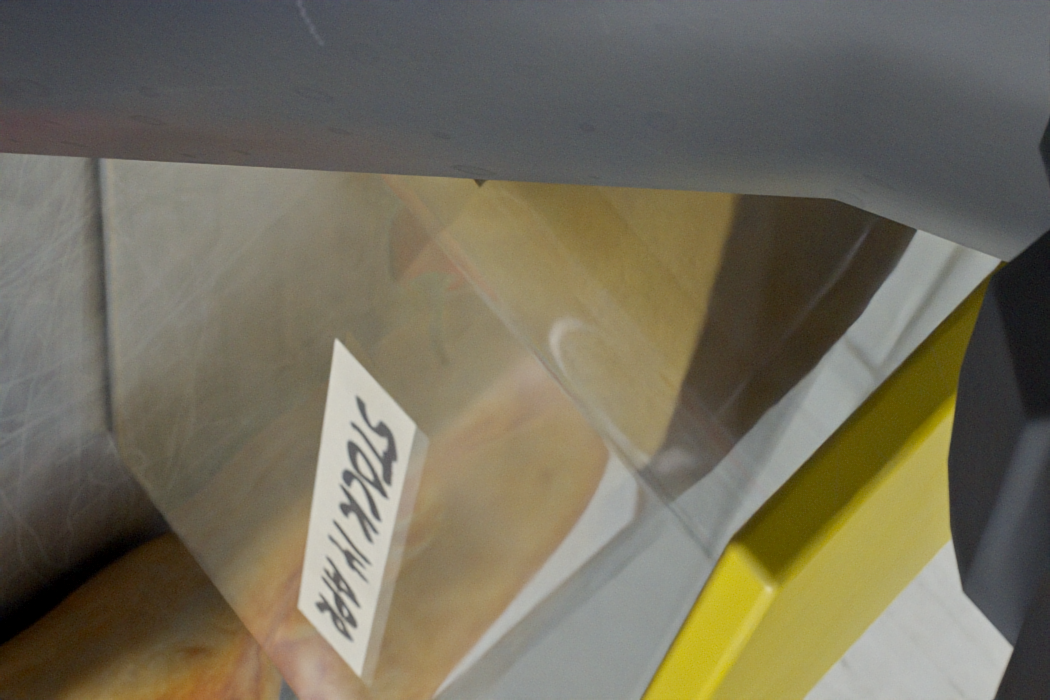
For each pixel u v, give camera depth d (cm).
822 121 9.2
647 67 9.1
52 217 44.2
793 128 9.3
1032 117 8.5
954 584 76.9
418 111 9.8
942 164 9.1
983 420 7.2
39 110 10.5
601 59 9.1
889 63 8.7
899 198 9.8
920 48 8.5
